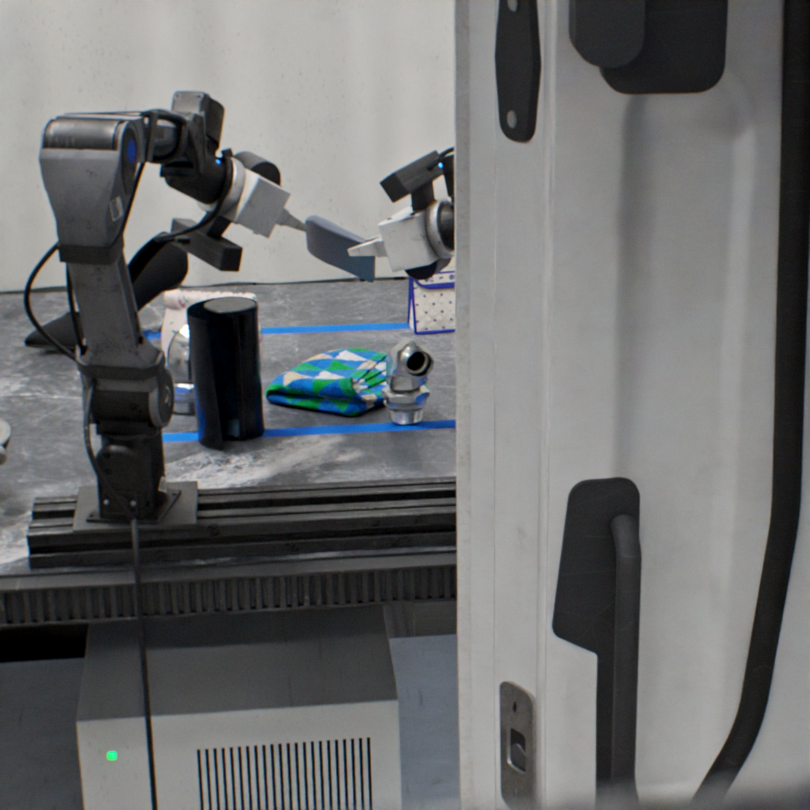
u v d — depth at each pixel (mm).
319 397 2859
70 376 2972
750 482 1624
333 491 2490
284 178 3343
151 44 3254
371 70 3318
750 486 1626
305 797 2854
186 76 3263
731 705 1711
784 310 1551
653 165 1507
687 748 1729
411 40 3308
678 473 1621
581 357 1553
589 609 1644
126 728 2777
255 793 2840
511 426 1635
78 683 3413
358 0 3280
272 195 2594
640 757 1724
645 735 1718
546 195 1508
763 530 1645
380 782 2865
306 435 2774
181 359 2810
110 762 2790
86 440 2306
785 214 1518
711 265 1549
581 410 1572
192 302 2974
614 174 1494
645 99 1483
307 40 3283
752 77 1480
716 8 1435
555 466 1589
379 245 2670
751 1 1455
